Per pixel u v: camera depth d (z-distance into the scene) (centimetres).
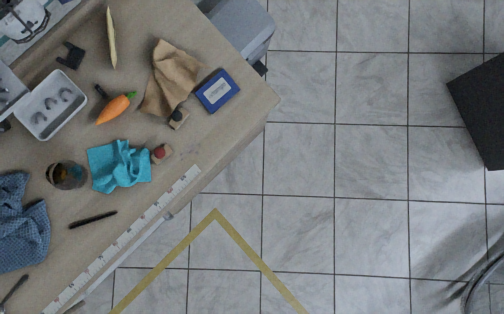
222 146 143.4
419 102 231.4
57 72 143.8
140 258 225.2
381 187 227.8
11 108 112.9
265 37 199.0
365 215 226.7
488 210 226.8
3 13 100.0
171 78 142.7
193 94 144.9
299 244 225.5
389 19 235.1
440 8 235.5
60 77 145.1
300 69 233.1
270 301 223.3
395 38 234.3
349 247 225.4
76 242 141.0
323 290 223.7
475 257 224.9
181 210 227.2
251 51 198.6
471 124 218.4
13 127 144.1
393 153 229.3
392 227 226.1
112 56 140.0
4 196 136.9
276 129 230.5
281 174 228.5
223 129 143.9
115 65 144.9
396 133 230.1
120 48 146.2
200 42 146.3
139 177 139.9
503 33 234.2
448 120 230.6
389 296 223.4
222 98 143.0
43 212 139.8
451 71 232.7
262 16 198.4
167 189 142.3
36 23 105.8
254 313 222.8
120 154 140.4
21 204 141.3
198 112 144.4
